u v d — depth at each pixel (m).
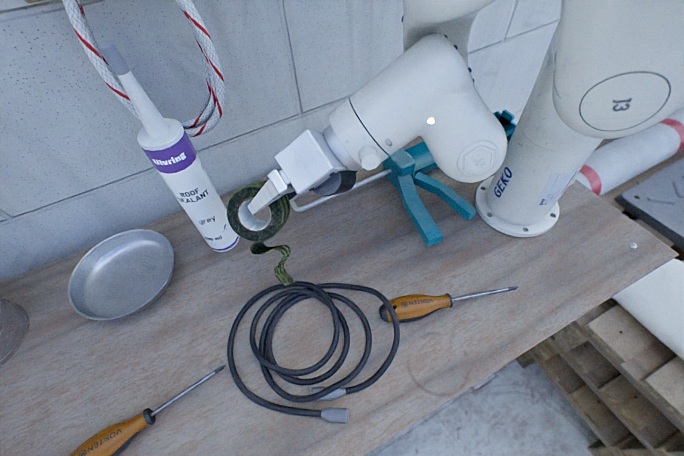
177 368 0.433
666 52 0.239
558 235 0.514
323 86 0.570
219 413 0.400
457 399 1.122
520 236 0.514
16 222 0.493
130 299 0.483
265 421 0.393
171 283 0.505
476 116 0.324
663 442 0.804
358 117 0.337
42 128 0.424
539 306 0.453
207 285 0.499
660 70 0.248
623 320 0.816
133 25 0.392
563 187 0.452
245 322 0.463
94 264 0.507
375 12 0.518
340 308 0.468
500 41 0.688
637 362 0.782
